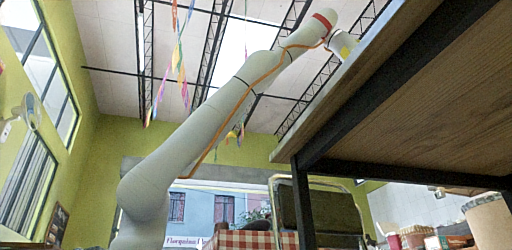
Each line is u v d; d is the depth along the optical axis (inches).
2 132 114.70
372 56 17.86
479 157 30.76
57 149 181.67
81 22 186.22
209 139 24.78
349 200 45.83
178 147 23.50
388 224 163.46
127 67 221.83
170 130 283.63
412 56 16.05
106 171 248.10
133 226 22.70
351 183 307.11
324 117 23.65
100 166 248.92
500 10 15.17
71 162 211.23
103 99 255.58
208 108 25.67
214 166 258.82
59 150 185.19
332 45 35.62
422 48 15.45
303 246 24.86
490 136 26.84
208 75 216.08
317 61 219.40
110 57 212.69
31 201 160.12
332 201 44.70
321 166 29.43
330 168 29.59
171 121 287.69
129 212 21.06
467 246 104.88
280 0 174.85
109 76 230.20
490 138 27.18
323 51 210.78
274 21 187.77
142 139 271.36
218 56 218.91
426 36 15.30
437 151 29.36
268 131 307.22
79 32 192.97
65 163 199.10
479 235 66.52
